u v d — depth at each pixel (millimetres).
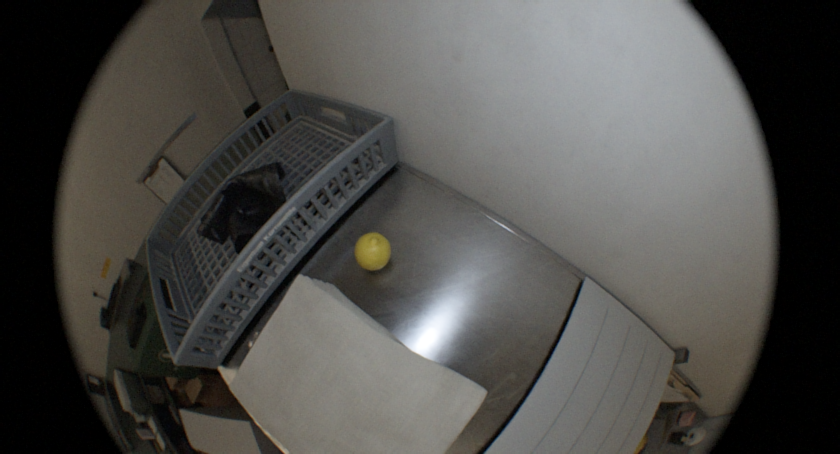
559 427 236
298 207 317
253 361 238
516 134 276
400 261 393
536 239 416
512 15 142
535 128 249
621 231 253
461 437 260
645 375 241
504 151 314
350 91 410
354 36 275
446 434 201
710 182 87
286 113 1405
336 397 223
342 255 401
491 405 281
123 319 591
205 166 394
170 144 727
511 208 401
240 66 853
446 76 267
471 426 267
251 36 751
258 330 338
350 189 425
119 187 451
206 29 444
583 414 238
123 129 324
